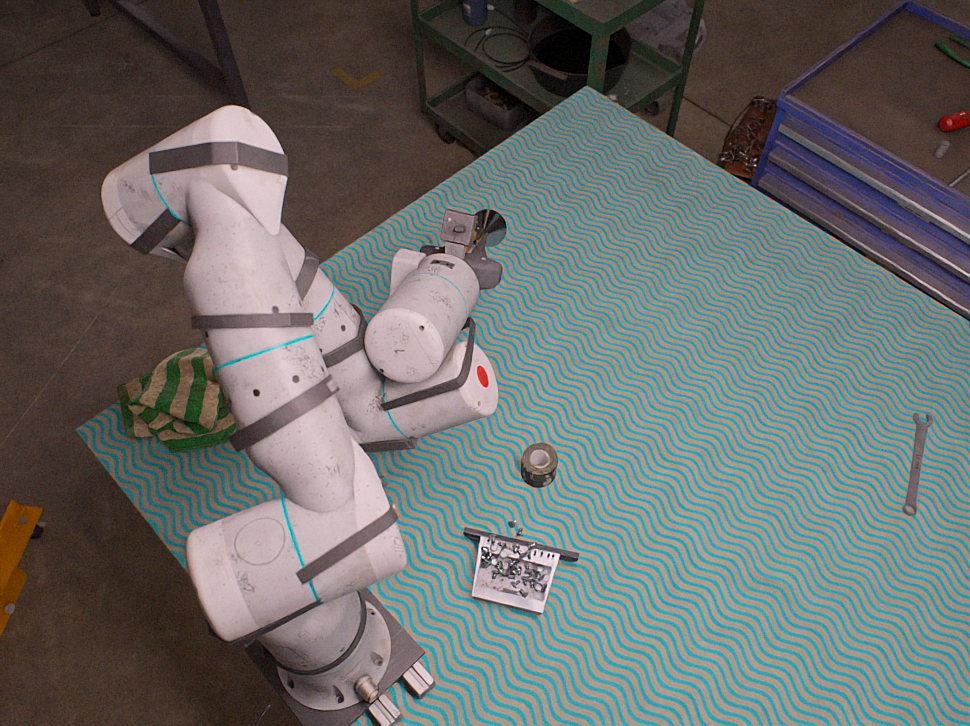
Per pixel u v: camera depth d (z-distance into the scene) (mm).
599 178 1688
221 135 757
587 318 1491
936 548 1245
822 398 1393
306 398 783
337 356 956
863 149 1545
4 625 1923
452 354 995
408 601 1209
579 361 1440
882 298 1510
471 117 2756
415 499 1298
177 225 816
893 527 1265
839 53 1670
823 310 1496
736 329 1474
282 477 794
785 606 1199
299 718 1087
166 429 1349
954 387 1403
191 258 782
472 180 1689
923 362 1431
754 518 1275
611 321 1487
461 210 1643
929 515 1275
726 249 1579
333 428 803
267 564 769
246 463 1336
